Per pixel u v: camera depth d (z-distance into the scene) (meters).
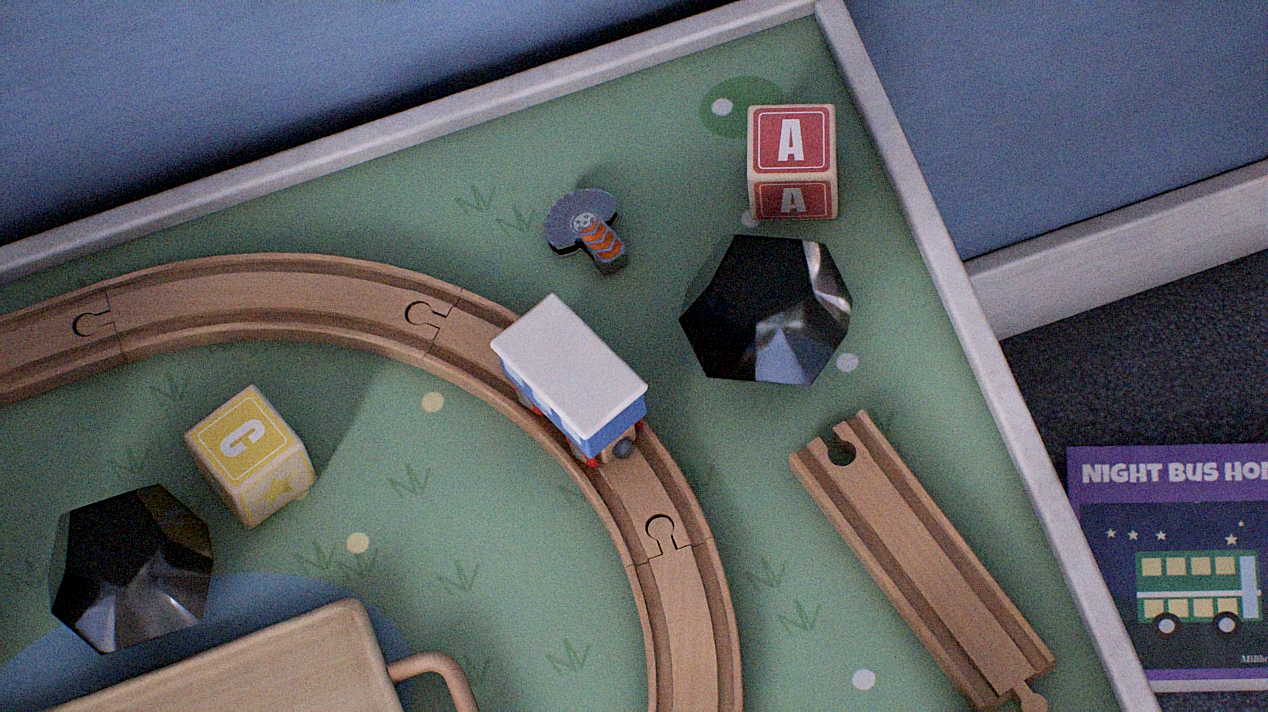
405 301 1.376
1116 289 1.848
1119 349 1.848
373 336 1.369
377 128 1.419
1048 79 1.630
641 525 1.315
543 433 1.339
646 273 1.385
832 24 1.425
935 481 1.326
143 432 1.370
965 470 1.327
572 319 1.310
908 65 1.571
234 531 1.343
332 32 1.381
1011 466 1.326
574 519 1.332
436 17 1.397
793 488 1.330
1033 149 1.692
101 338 1.380
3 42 1.305
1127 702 1.259
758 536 1.321
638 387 1.292
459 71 1.442
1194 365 1.839
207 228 1.416
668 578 1.303
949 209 1.720
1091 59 1.627
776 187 1.364
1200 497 1.775
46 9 1.296
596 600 1.314
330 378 1.374
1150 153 1.741
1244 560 1.754
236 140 1.429
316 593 1.326
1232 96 1.715
